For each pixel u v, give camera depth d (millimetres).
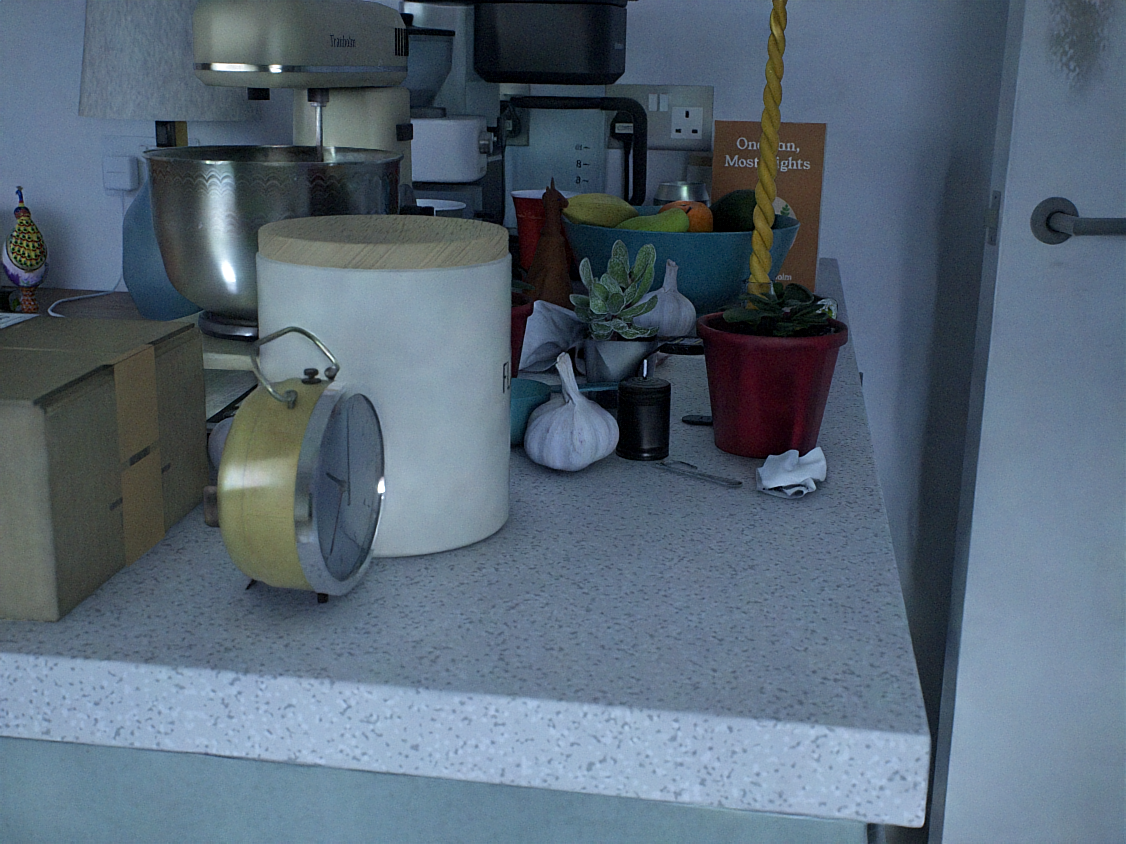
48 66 1989
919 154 1824
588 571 705
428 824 586
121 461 685
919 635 1987
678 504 815
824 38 1807
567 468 865
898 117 1817
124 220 1809
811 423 911
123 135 1997
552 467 865
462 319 700
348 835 593
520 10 1563
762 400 896
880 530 776
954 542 1945
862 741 543
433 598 666
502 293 725
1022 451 1597
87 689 595
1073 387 1583
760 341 877
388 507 708
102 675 592
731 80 1839
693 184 1641
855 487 855
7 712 604
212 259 1057
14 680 600
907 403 1907
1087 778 1716
